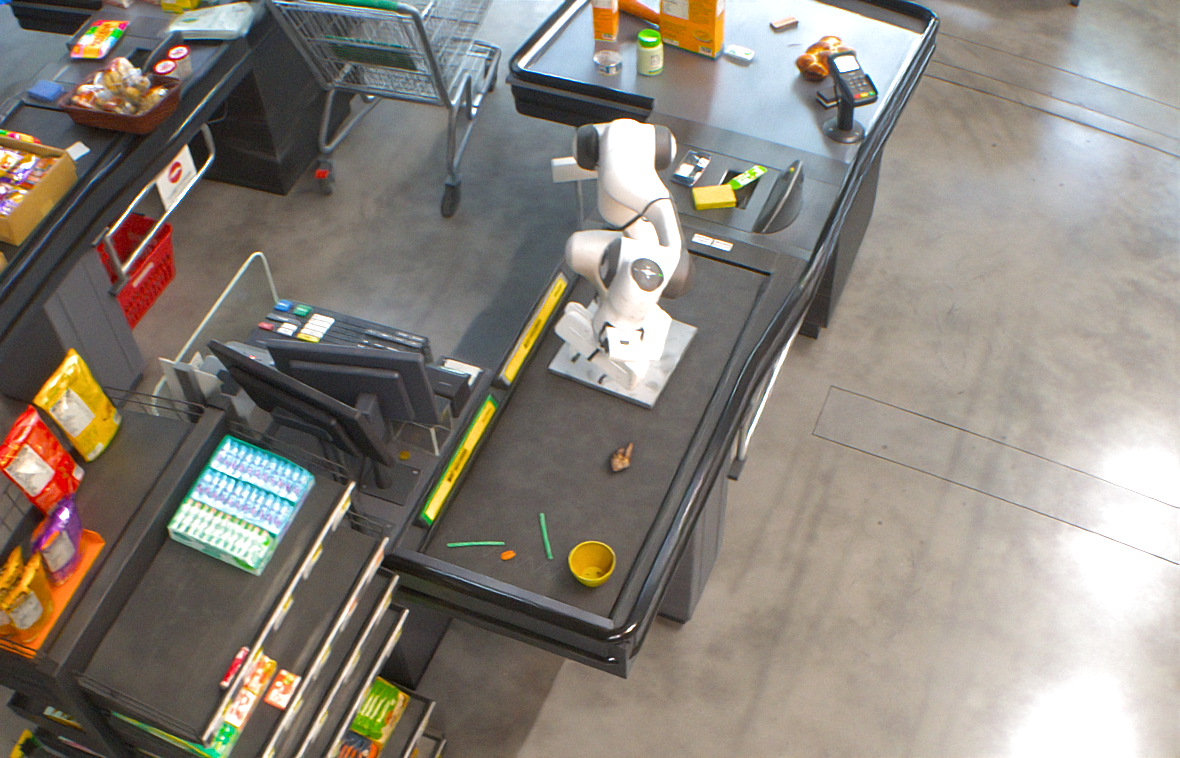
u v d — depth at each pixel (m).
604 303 2.609
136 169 4.020
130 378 4.530
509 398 3.378
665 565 3.114
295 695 2.748
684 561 3.699
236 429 2.805
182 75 4.087
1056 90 5.038
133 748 2.829
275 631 2.837
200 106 4.153
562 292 3.522
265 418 3.227
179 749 2.723
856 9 4.075
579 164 2.832
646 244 2.595
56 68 4.221
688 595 3.844
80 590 2.661
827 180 3.672
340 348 2.932
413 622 3.734
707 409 3.328
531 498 3.248
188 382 2.891
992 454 4.237
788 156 3.725
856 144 3.749
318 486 2.782
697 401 3.342
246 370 2.792
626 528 3.190
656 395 3.337
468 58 5.002
